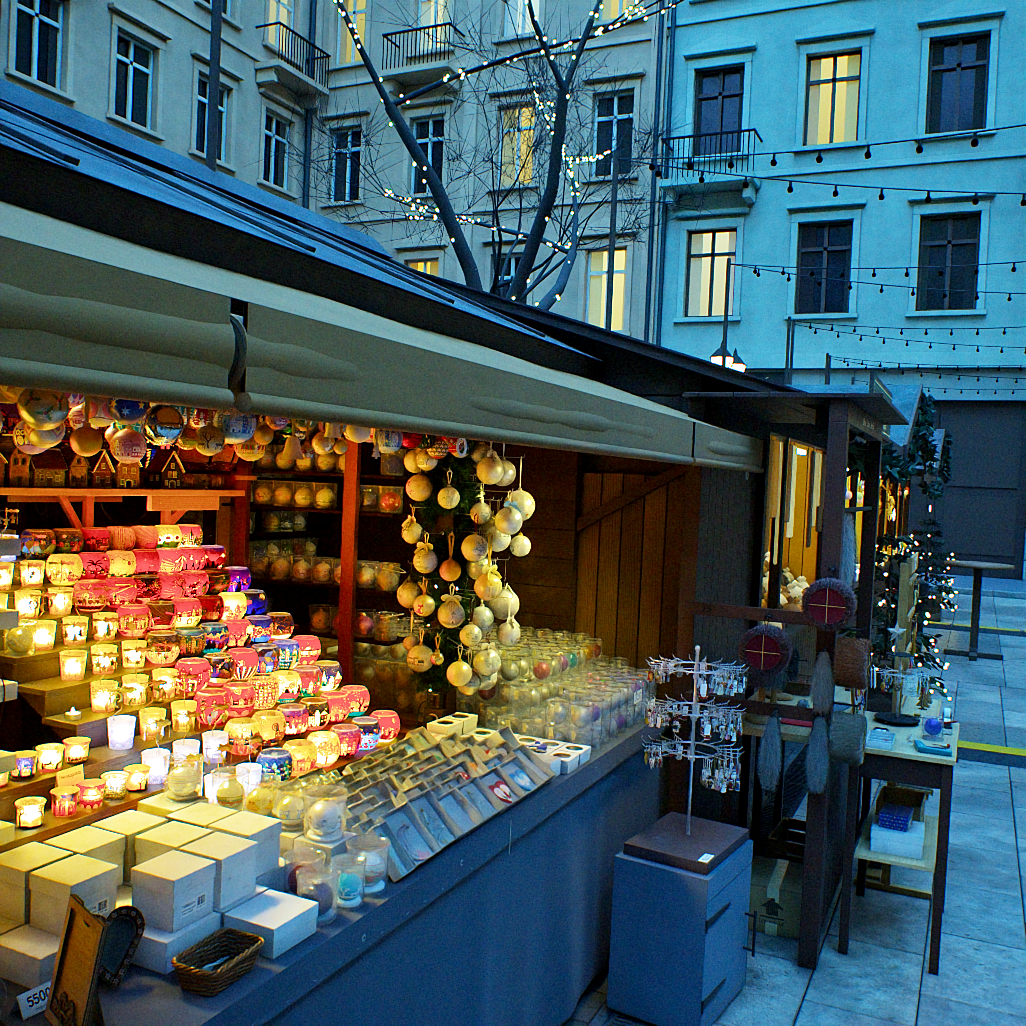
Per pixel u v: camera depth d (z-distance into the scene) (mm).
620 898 3406
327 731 3133
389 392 1545
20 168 1800
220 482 3693
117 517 5227
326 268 2641
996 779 6515
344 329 1430
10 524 4429
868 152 5597
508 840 2769
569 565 4555
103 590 3113
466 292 4741
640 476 4457
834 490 3750
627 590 4490
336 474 3987
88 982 1579
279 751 2926
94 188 1947
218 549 3762
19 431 2140
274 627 3560
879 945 4044
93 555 3243
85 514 3469
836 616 3639
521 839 2890
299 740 3027
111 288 1049
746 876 3575
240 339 1246
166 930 1867
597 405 2375
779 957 3908
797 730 3961
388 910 2203
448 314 3256
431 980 2436
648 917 3351
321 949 1977
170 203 2133
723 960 3414
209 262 2287
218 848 2021
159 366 1117
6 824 2063
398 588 3682
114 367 1059
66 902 1817
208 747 2794
